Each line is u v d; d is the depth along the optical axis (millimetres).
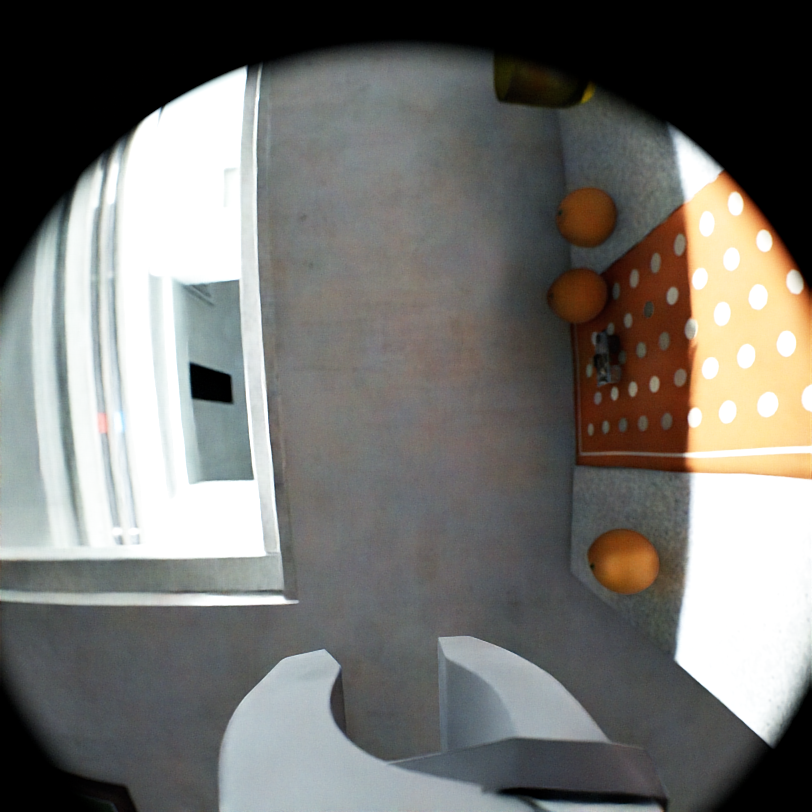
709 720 498
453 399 424
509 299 409
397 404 423
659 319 263
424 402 423
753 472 192
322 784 64
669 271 245
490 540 449
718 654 221
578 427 407
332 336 411
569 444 434
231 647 463
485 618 463
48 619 454
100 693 471
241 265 430
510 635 467
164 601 463
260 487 470
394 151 382
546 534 449
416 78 367
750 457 193
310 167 383
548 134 380
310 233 394
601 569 283
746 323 187
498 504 442
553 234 399
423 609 460
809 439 155
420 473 435
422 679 474
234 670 467
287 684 104
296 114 372
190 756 487
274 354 413
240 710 89
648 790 55
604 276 333
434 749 491
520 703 85
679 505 261
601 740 70
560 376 422
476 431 429
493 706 94
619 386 325
